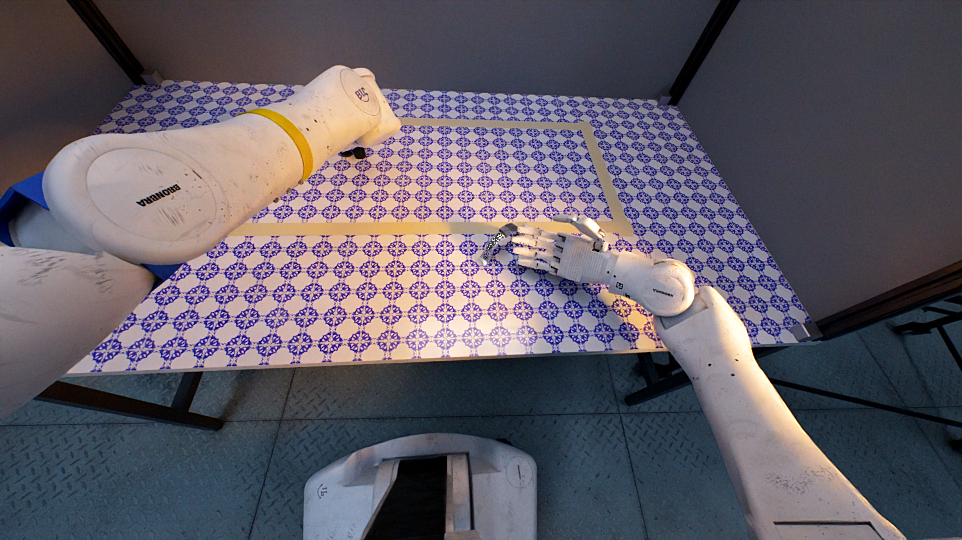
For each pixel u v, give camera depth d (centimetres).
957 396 139.3
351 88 43.2
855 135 57.6
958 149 46.0
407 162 79.6
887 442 127.0
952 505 117.2
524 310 61.1
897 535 23.9
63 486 100.6
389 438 114.3
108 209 19.3
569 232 71.9
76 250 19.9
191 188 23.5
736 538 107.1
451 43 86.3
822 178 62.8
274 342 54.3
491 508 75.5
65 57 71.3
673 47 90.8
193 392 99.8
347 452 111.1
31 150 65.2
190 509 100.1
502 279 64.2
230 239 64.1
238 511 100.7
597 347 58.3
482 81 95.2
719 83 86.3
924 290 47.8
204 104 85.0
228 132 28.0
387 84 94.1
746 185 78.8
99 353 51.3
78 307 17.7
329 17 79.7
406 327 57.5
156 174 21.9
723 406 37.0
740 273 69.7
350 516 72.7
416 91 95.7
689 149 91.3
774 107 71.8
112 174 19.9
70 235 19.1
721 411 36.9
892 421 131.4
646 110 100.0
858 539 24.5
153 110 82.3
